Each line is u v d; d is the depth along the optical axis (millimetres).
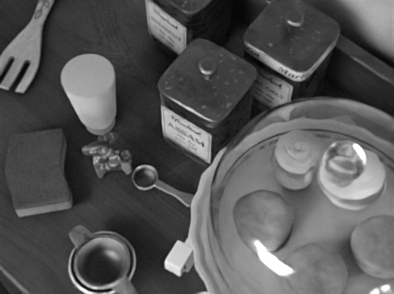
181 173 910
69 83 841
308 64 839
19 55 983
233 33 1012
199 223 770
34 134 903
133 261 819
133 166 914
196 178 906
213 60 809
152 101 959
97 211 884
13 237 868
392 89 893
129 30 1013
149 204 889
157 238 869
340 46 911
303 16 840
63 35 1008
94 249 836
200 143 865
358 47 911
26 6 1031
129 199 892
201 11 884
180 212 885
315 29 859
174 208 887
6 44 1000
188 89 818
